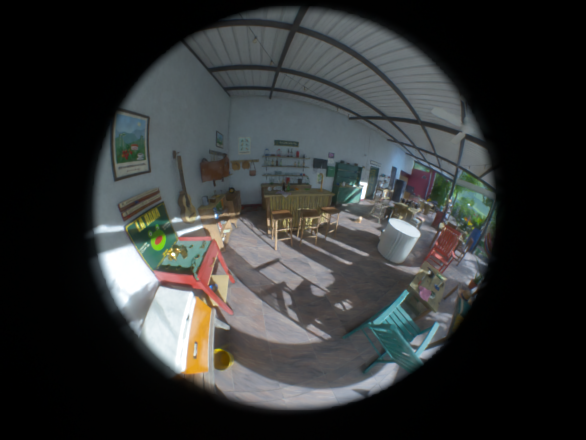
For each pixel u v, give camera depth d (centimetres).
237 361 37.6
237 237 234.7
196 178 138.7
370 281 138.0
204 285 59.1
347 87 146.1
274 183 389.0
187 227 111.6
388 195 664.3
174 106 51.1
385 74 62.1
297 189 260.8
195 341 23.4
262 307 105.8
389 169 560.7
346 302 112.0
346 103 234.8
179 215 96.5
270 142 334.6
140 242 34.0
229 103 225.4
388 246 174.7
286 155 368.7
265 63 94.5
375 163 500.8
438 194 502.6
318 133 364.5
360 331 70.2
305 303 115.5
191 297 43.8
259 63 92.5
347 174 473.4
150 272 37.4
